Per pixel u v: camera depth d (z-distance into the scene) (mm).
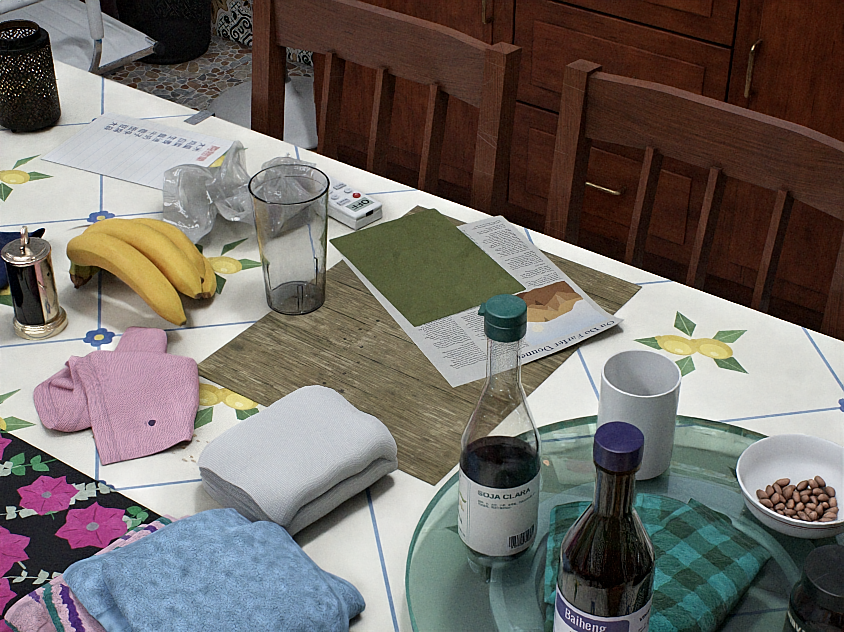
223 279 1695
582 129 1770
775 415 1491
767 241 1686
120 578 1193
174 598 1191
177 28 3812
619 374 1365
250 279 1695
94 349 1585
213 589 1203
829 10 2477
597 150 2906
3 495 1389
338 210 1789
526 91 2944
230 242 1761
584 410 1498
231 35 3997
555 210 1827
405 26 1868
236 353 1577
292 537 1348
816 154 1613
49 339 1600
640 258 1821
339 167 1910
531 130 2980
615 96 1733
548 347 1583
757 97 2638
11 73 1927
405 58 1894
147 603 1181
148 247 1603
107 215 1813
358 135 3282
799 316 2879
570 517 1286
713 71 2670
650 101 1717
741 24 2591
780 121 1642
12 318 1633
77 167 1908
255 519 1342
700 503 1299
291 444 1349
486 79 1799
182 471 1422
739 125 1661
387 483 1408
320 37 1960
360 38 1923
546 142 2972
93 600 1208
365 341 1595
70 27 3046
